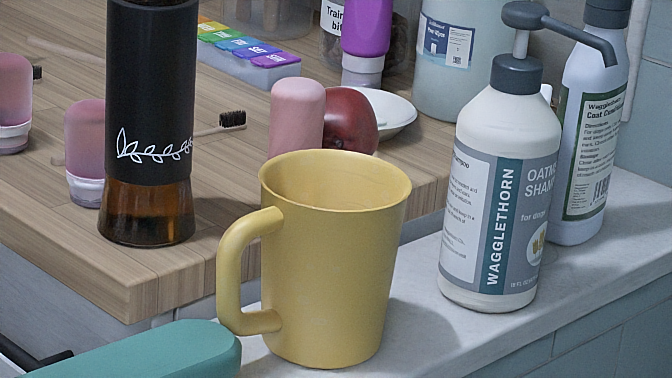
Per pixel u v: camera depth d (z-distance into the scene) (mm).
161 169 901
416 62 1204
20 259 1014
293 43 1360
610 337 1084
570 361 1049
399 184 875
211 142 1104
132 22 859
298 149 979
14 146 1046
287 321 862
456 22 1153
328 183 908
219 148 1094
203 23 1311
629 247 1081
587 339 1060
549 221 1067
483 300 951
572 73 1020
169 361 790
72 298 974
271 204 838
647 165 1210
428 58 1181
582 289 1008
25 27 1336
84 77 1220
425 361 894
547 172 923
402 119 1154
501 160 908
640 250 1077
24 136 1051
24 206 966
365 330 868
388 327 931
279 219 830
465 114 926
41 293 1003
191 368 787
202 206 990
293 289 849
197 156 1075
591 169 1046
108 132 903
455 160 936
